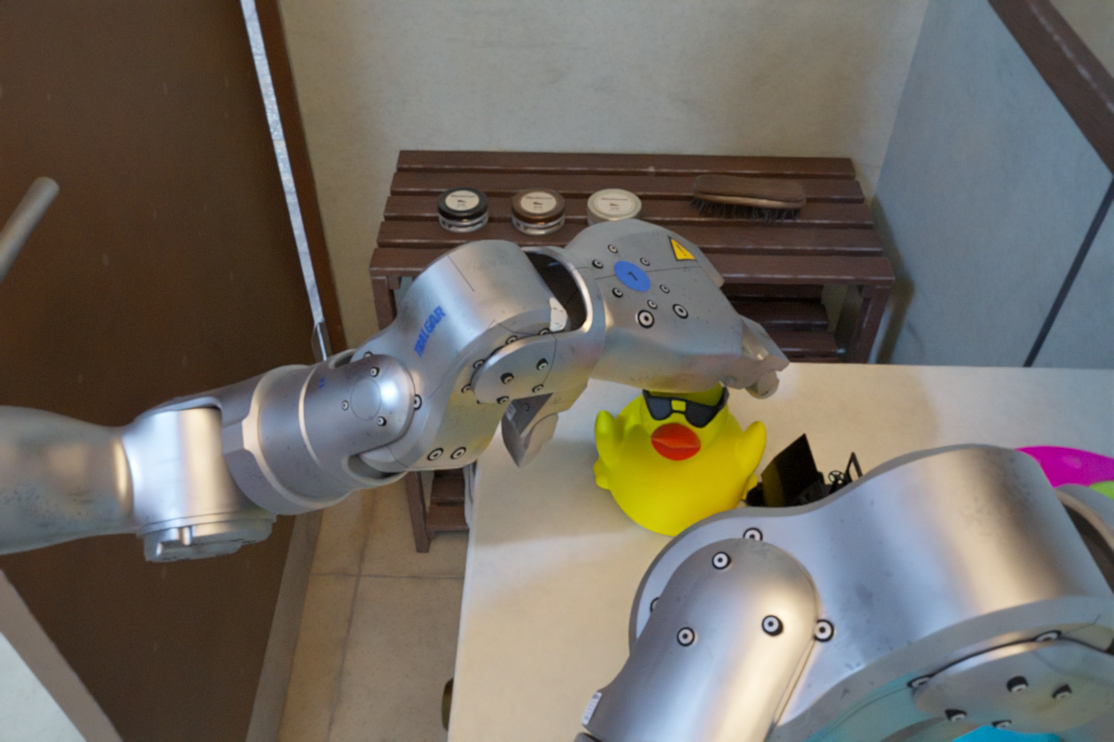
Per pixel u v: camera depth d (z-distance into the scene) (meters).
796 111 1.333
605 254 0.404
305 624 1.523
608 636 0.490
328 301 1.601
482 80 1.311
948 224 1.142
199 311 1.074
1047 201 0.905
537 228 1.231
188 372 1.040
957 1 1.126
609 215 1.224
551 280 0.398
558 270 0.395
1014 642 0.188
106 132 0.845
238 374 1.211
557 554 0.526
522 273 0.355
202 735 1.074
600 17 1.244
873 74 1.291
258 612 1.289
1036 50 0.870
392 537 1.644
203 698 1.079
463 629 0.493
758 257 1.206
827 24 1.244
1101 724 0.231
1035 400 0.613
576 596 0.507
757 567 0.210
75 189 0.788
